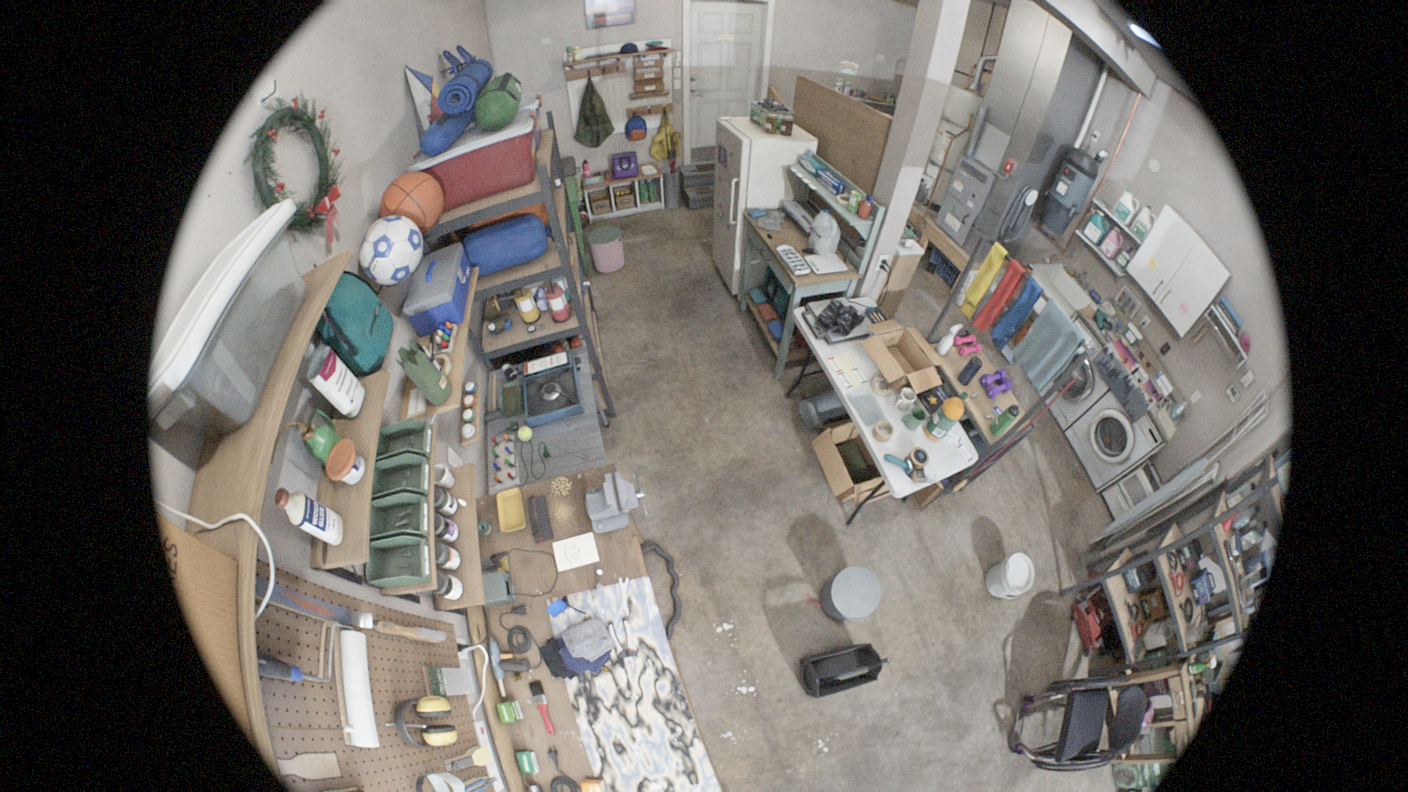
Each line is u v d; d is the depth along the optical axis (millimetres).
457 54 1491
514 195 1281
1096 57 1197
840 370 1967
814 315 2135
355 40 496
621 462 2471
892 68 3425
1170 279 1483
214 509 205
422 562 715
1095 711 1102
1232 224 817
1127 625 1364
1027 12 1290
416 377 914
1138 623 1351
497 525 1301
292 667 281
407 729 504
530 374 1842
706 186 4145
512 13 2003
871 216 1913
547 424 1754
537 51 2451
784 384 2838
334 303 612
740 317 3192
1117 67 939
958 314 3392
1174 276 1438
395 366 1029
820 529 2272
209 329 173
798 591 2072
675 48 2874
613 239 3237
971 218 2994
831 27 2905
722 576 2113
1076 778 1129
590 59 2575
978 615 1942
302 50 280
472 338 1714
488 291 1550
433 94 1168
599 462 1663
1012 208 2574
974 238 3081
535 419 1689
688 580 2094
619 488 1277
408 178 861
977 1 1935
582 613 1143
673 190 3964
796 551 2198
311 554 487
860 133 1877
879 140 1761
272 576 237
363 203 823
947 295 3541
